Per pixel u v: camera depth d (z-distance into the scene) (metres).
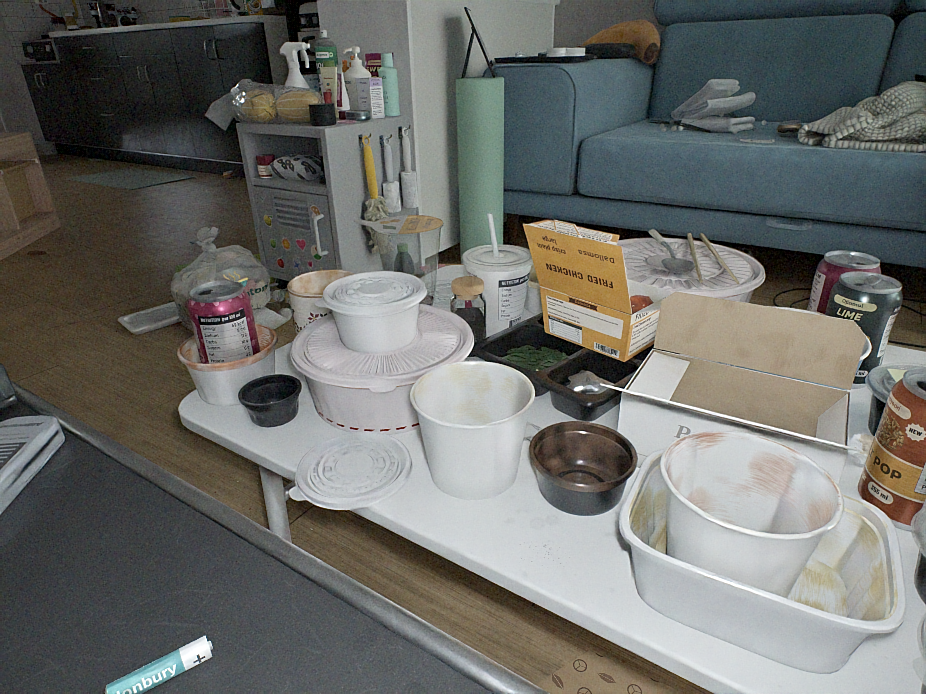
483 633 0.758
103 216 2.863
